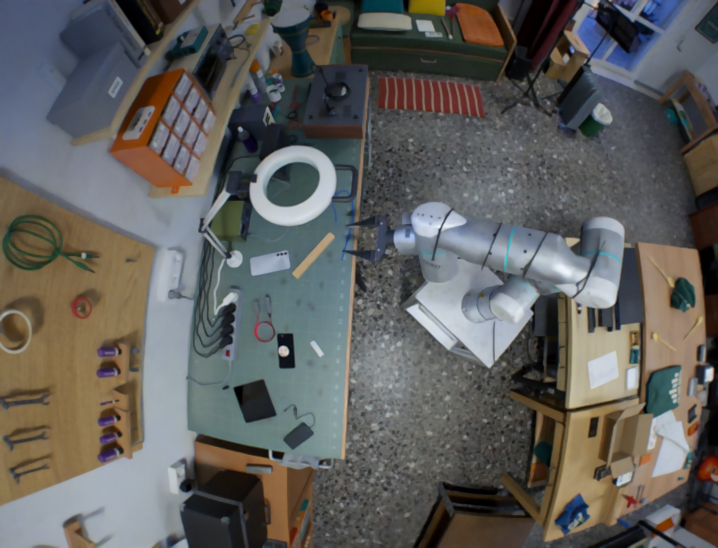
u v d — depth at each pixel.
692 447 0.885
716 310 1.644
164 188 0.758
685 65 1.887
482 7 2.180
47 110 0.346
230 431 0.942
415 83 2.426
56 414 0.365
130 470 0.582
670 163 2.277
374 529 1.535
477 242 0.574
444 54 2.238
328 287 1.081
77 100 0.324
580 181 2.182
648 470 0.898
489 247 0.560
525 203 2.126
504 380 1.805
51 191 0.414
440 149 2.246
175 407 0.905
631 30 1.251
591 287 0.445
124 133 0.540
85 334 0.512
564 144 2.279
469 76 2.473
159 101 0.570
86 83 0.336
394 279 1.993
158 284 0.869
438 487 1.598
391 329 1.911
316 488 1.629
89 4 0.273
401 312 1.938
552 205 2.122
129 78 0.441
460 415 1.755
